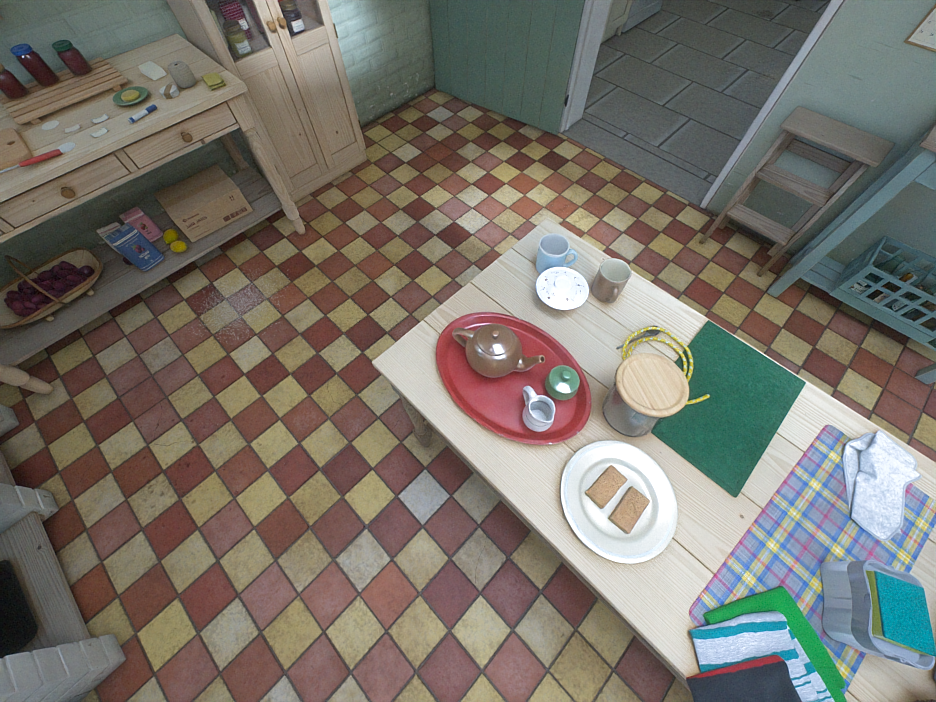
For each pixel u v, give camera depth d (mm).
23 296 1688
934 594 738
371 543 1483
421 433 1470
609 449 857
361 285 2088
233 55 1817
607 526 795
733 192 2168
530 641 1332
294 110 2049
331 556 1465
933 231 1692
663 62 3179
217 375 1835
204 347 1909
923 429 1677
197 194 1952
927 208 1660
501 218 2324
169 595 1407
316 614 1374
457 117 2831
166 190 1969
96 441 1686
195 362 1869
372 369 1842
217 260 2183
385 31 2480
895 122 1569
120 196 2014
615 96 2945
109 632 1355
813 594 739
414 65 2783
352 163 2532
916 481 838
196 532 1507
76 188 1415
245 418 1729
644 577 756
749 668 659
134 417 1737
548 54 2337
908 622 622
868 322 1945
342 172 2519
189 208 1903
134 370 1851
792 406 923
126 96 1482
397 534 1497
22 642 1261
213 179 2007
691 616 724
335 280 2106
